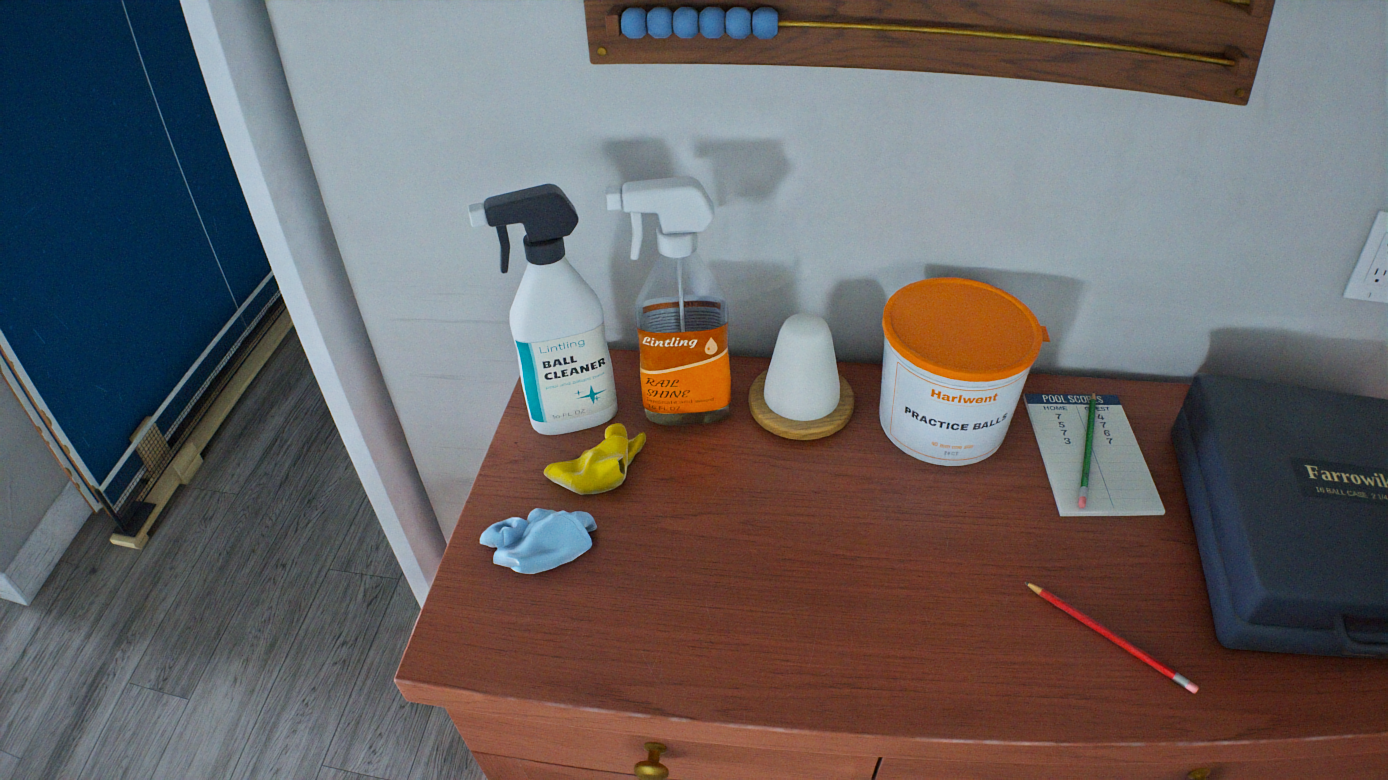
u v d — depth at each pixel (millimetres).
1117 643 646
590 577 734
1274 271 788
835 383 845
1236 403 734
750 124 782
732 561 741
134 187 1885
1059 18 648
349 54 778
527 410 901
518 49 758
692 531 769
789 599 708
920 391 762
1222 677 614
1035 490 783
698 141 801
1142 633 655
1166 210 768
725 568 736
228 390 2248
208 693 1565
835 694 638
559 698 646
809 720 623
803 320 815
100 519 1934
